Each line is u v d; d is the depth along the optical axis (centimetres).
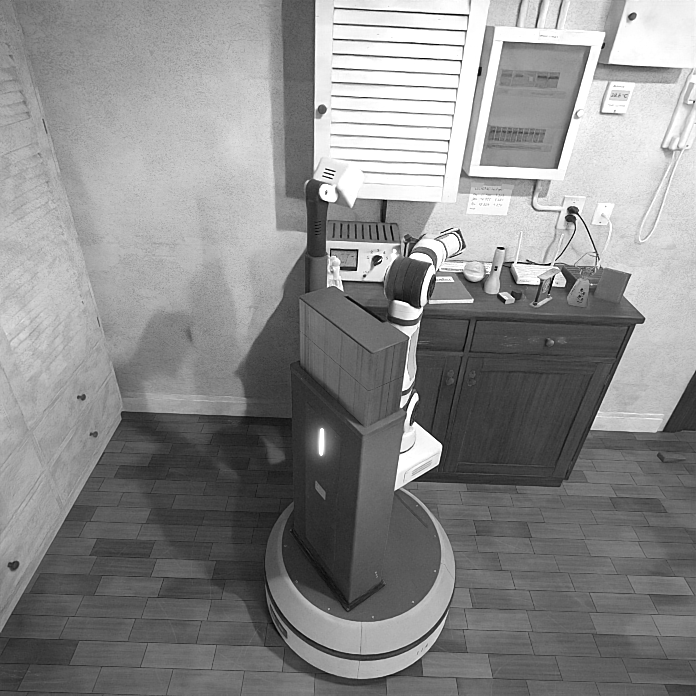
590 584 173.4
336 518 124.0
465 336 164.7
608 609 166.2
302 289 200.5
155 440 221.6
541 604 166.6
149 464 209.8
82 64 156.7
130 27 151.0
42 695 138.4
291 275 197.1
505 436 191.0
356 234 180.7
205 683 142.7
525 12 145.9
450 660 150.7
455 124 145.1
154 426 228.9
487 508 198.6
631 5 138.8
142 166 174.1
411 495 169.8
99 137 168.8
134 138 168.9
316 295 108.6
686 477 217.2
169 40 152.8
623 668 151.0
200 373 225.0
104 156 172.3
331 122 146.3
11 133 143.7
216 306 205.4
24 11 149.0
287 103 162.3
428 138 147.3
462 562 178.2
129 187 178.2
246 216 183.8
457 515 195.1
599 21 148.9
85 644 149.9
